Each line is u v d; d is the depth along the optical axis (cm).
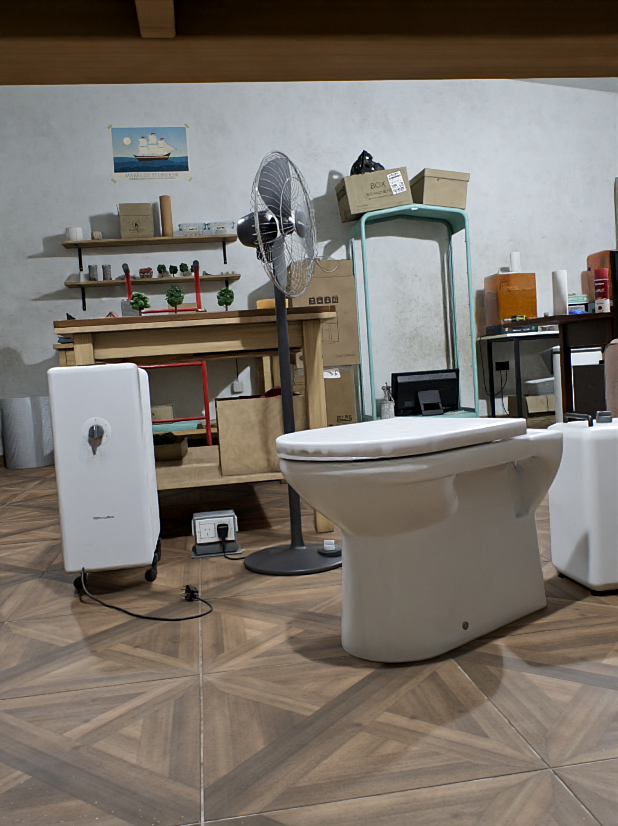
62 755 115.7
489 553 156.4
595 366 326.3
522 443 151.3
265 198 206.0
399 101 598.2
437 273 609.9
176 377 583.1
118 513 197.0
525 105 613.8
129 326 240.7
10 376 564.9
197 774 107.5
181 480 255.3
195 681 140.2
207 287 583.2
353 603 146.8
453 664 139.9
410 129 600.6
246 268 586.9
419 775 103.3
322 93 588.8
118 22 25.4
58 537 280.5
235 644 157.9
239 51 26.9
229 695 133.1
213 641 160.5
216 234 582.2
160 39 25.7
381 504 134.8
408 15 26.8
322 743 113.9
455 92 604.6
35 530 297.2
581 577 174.9
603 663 135.8
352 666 142.2
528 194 617.9
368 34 26.7
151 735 120.2
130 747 116.7
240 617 175.0
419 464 132.6
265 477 253.9
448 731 114.9
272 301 328.9
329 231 595.1
